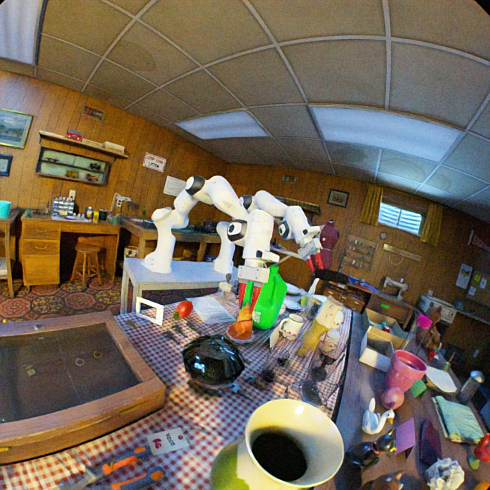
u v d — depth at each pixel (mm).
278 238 3163
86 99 1424
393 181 1960
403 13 233
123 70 1062
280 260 2860
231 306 896
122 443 202
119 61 934
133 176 2339
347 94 950
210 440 267
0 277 924
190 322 655
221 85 1256
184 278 1177
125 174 2235
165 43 787
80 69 936
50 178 1469
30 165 1226
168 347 507
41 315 1095
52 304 1287
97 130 1707
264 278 597
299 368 552
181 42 783
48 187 1482
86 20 436
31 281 1230
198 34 711
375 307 1951
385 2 229
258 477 109
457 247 1630
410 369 403
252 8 489
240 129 2053
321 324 562
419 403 373
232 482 116
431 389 432
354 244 2488
